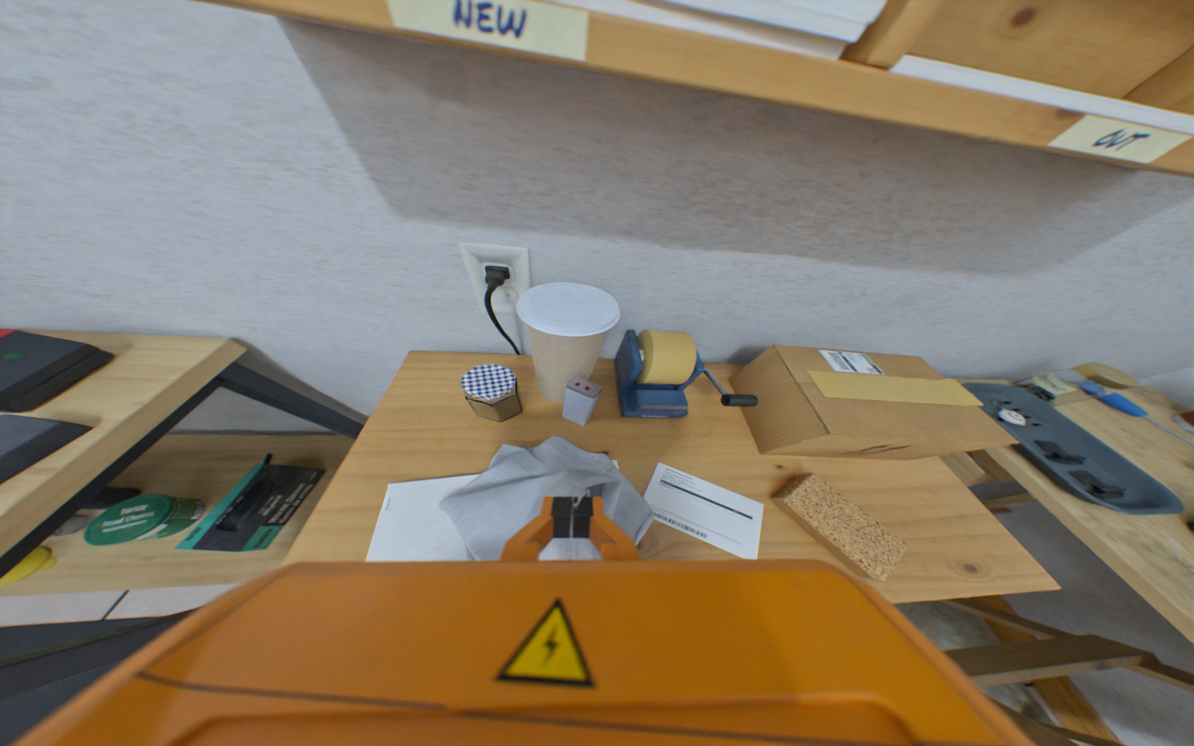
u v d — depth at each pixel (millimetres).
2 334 294
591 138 204
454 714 57
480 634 70
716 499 309
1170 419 546
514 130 199
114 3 146
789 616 77
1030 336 468
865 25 90
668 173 227
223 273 305
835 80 100
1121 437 492
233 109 185
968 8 147
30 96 177
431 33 88
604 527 118
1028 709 725
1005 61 165
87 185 223
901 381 332
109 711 52
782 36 94
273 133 197
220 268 299
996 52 161
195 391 360
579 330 214
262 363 477
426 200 241
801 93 103
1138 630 636
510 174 224
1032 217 271
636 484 311
